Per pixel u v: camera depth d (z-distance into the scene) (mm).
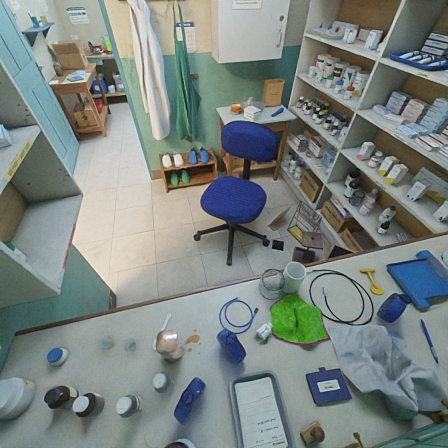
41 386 663
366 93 1426
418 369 655
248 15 1667
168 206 2476
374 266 918
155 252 2069
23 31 2603
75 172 2931
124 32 1761
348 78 1708
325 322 774
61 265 744
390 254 956
